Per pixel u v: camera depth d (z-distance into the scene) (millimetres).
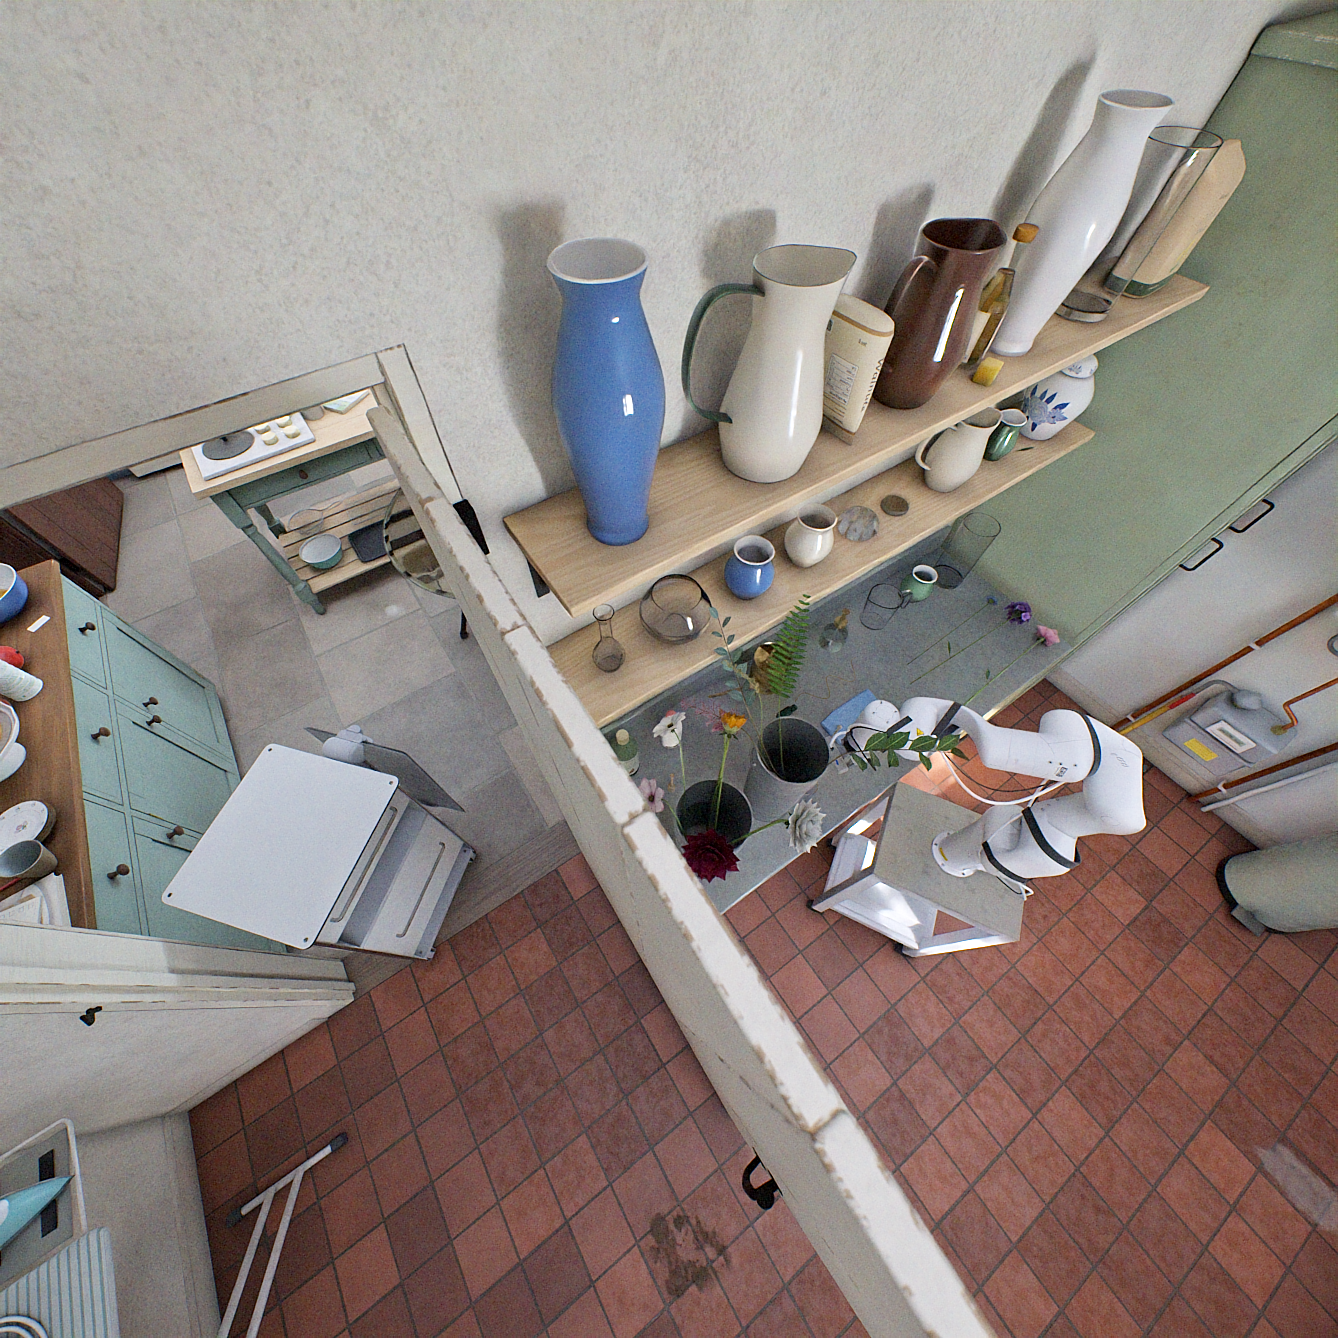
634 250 486
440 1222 1633
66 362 409
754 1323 1516
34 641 1682
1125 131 707
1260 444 1146
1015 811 1231
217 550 3162
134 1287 1387
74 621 1831
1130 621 2186
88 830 1418
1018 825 1210
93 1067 1222
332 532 2983
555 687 356
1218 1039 1851
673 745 1484
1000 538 1735
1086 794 997
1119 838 2215
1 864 1246
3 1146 1253
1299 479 1605
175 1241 1538
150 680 2089
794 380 655
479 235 497
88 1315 925
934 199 771
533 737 763
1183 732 2049
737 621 1052
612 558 702
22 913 1232
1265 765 2032
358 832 1390
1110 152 725
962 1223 1618
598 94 472
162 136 359
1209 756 2012
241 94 365
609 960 2002
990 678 1614
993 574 1818
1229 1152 1696
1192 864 2157
